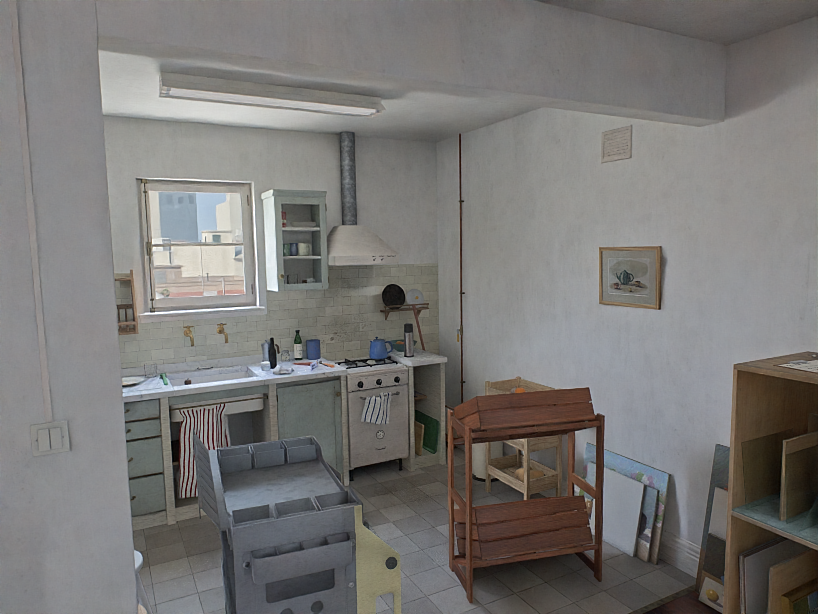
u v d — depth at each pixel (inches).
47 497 61.08
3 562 59.71
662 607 108.91
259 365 170.58
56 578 62.12
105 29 59.94
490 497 158.19
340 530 62.13
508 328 169.19
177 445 160.35
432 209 199.35
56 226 59.39
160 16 62.22
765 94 100.73
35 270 58.53
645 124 122.89
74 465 62.01
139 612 81.52
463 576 115.15
